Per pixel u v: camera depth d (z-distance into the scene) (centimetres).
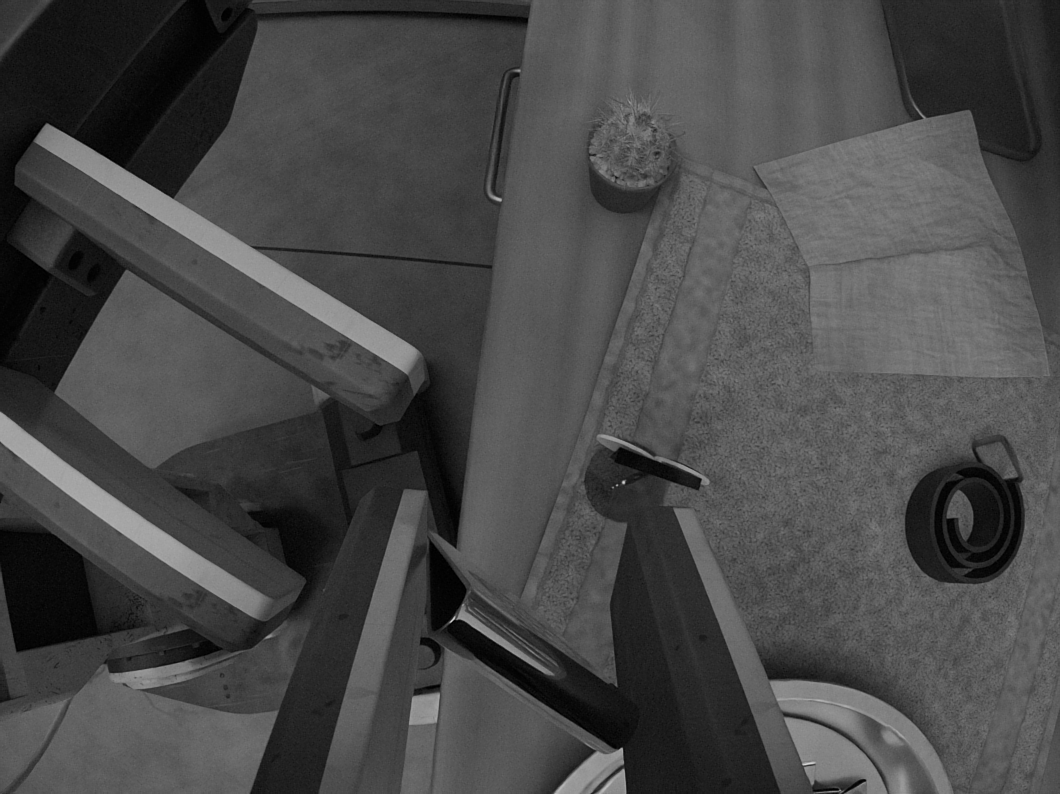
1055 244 46.0
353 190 132.3
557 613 40.2
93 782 108.6
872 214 45.7
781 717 5.5
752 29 49.1
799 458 42.0
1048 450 42.2
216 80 10.4
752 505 41.5
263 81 137.9
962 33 49.8
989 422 42.6
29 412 7.5
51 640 39.3
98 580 47.0
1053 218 46.5
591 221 45.4
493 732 39.1
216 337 126.3
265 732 112.3
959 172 46.8
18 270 8.8
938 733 38.4
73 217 7.0
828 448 42.2
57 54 6.6
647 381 42.9
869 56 49.0
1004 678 39.0
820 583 40.5
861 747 37.2
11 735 109.7
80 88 7.4
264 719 112.7
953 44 49.5
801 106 47.6
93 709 111.7
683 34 48.7
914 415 42.6
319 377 7.6
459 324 127.1
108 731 110.9
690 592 7.3
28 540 40.1
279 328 7.4
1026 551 40.8
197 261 7.3
